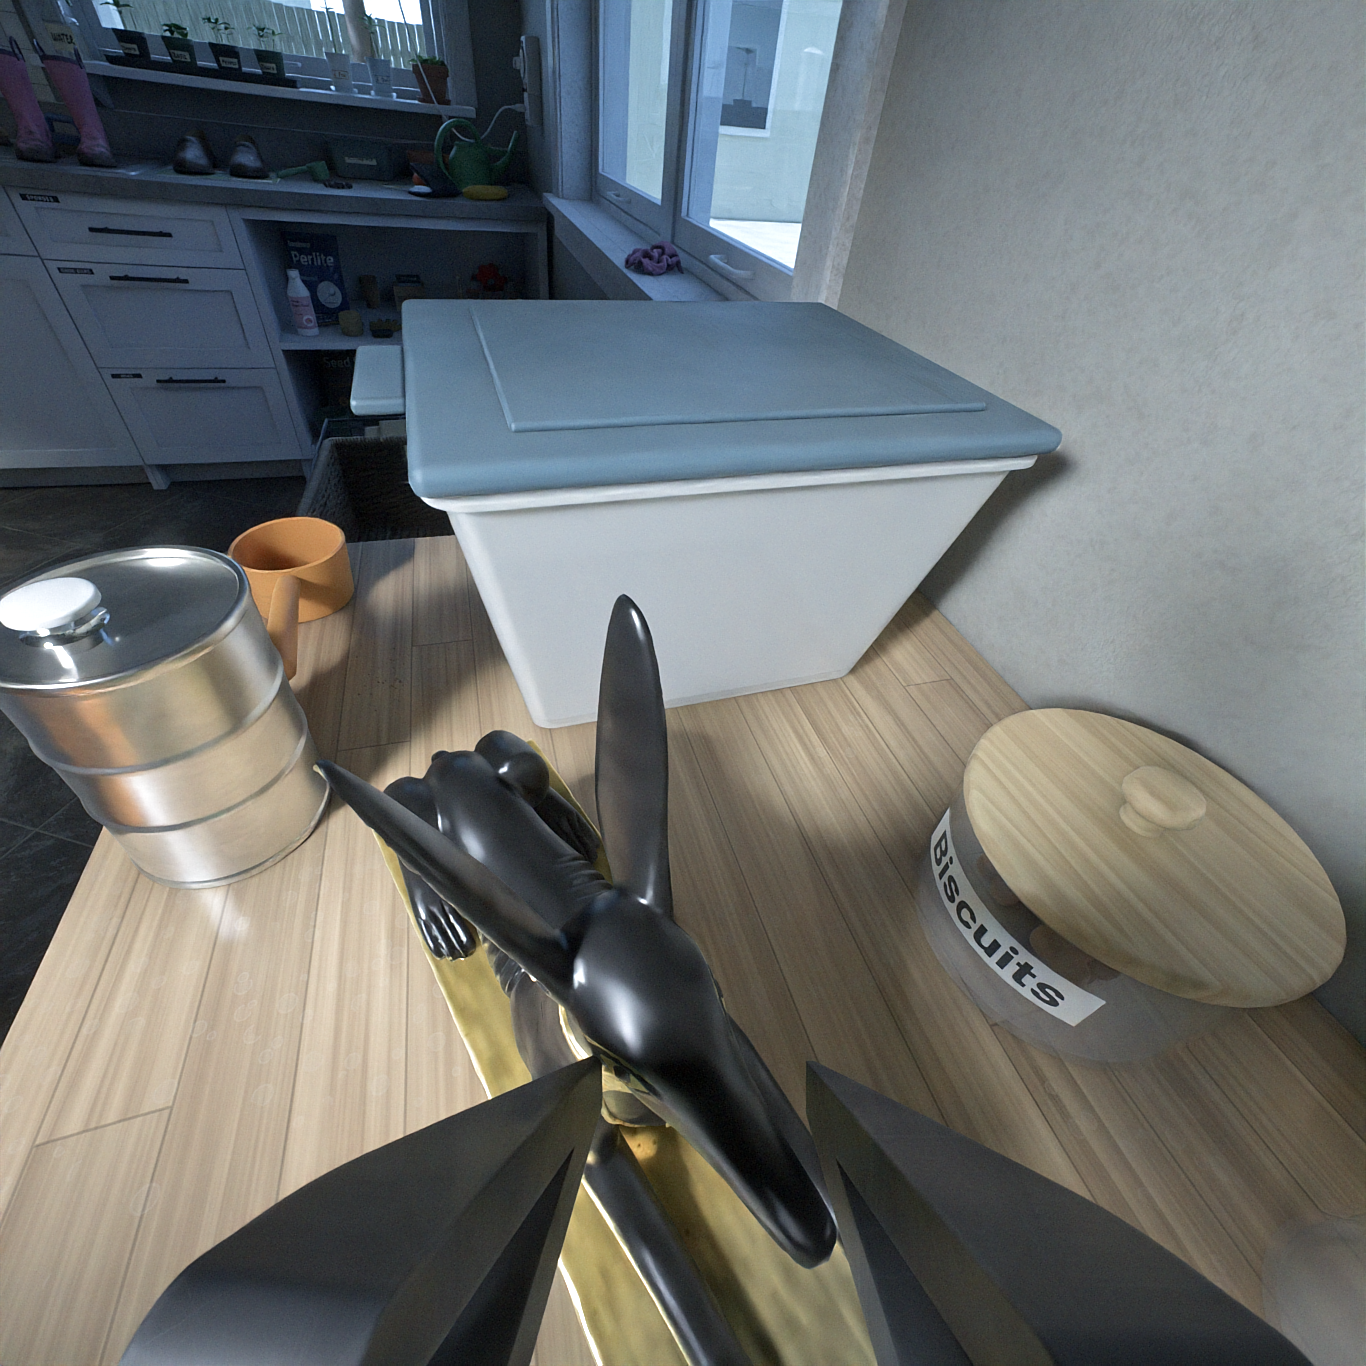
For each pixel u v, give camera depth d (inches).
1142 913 8.97
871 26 19.12
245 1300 2.13
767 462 10.33
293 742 11.76
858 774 14.93
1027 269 15.71
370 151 84.38
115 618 9.71
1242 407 11.75
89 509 85.60
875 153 20.60
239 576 10.45
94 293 75.38
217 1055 9.78
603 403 10.70
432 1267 2.38
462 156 80.97
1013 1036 10.82
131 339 78.91
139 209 71.63
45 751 9.39
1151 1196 9.36
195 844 10.95
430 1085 9.68
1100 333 14.12
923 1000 11.15
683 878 12.61
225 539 82.73
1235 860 9.75
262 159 82.73
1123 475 14.00
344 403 100.46
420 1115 9.39
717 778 14.55
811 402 11.51
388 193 78.38
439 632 17.64
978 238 17.03
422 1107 9.46
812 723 16.07
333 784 2.91
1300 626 11.31
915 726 16.25
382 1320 2.08
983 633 18.61
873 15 18.99
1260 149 11.17
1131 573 14.09
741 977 11.24
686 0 41.73
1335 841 11.24
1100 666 15.08
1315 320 10.69
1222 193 11.73
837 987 11.22
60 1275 8.03
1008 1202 2.75
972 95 16.73
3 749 55.92
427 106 84.54
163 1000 10.30
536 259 89.85
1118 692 14.72
